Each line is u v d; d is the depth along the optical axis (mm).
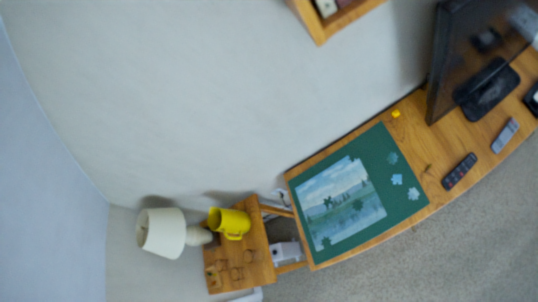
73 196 493
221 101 566
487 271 674
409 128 744
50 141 383
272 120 696
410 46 588
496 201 781
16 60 215
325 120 785
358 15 281
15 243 187
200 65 458
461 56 370
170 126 575
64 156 459
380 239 662
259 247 922
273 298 1352
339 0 277
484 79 508
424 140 693
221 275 971
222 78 508
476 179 525
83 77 349
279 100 632
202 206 1097
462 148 591
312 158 949
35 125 312
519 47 412
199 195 979
